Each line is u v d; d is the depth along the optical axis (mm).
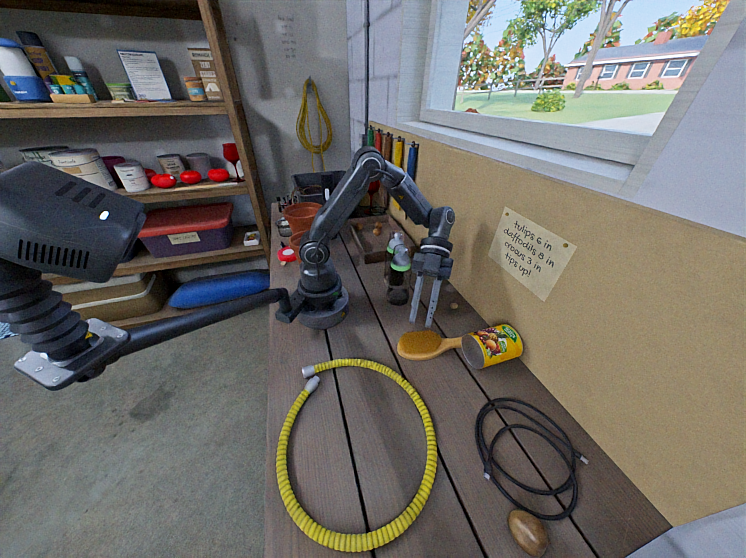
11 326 191
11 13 1116
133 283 1574
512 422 476
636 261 352
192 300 1696
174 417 1283
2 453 1154
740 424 286
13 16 1122
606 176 386
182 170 1494
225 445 1182
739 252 268
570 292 447
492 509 377
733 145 272
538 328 523
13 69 1007
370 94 1283
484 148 611
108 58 1269
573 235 427
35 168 174
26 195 149
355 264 907
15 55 999
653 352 350
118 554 904
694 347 311
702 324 301
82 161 1183
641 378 368
